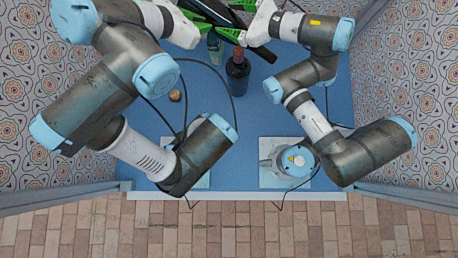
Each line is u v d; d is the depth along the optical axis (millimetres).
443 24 509
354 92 892
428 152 546
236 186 846
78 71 651
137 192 842
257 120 888
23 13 483
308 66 512
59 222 1662
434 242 1662
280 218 1680
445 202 467
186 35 426
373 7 704
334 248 1649
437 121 523
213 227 1666
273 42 944
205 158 435
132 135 340
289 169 640
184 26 418
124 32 286
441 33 514
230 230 1663
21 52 479
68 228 1657
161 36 405
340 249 1649
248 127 883
